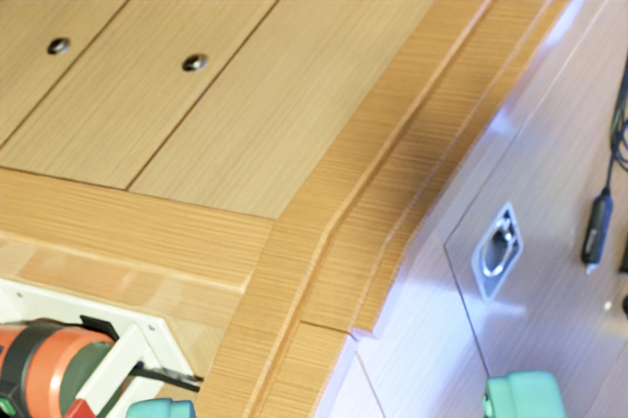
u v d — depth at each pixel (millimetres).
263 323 1248
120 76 1544
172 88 1499
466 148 1259
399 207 1241
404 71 1352
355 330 1210
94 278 1398
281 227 1278
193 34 1548
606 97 1480
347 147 1312
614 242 1570
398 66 1360
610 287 1587
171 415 252
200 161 1407
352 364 1219
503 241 1390
